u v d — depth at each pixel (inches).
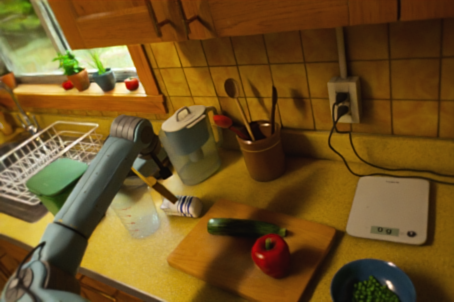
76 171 45.47
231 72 47.52
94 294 51.40
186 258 37.88
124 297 45.62
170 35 31.68
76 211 28.25
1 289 88.05
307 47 40.48
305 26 25.34
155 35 32.54
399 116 39.70
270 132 47.03
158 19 31.35
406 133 40.38
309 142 46.50
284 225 38.15
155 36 32.60
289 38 40.92
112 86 63.24
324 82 41.85
